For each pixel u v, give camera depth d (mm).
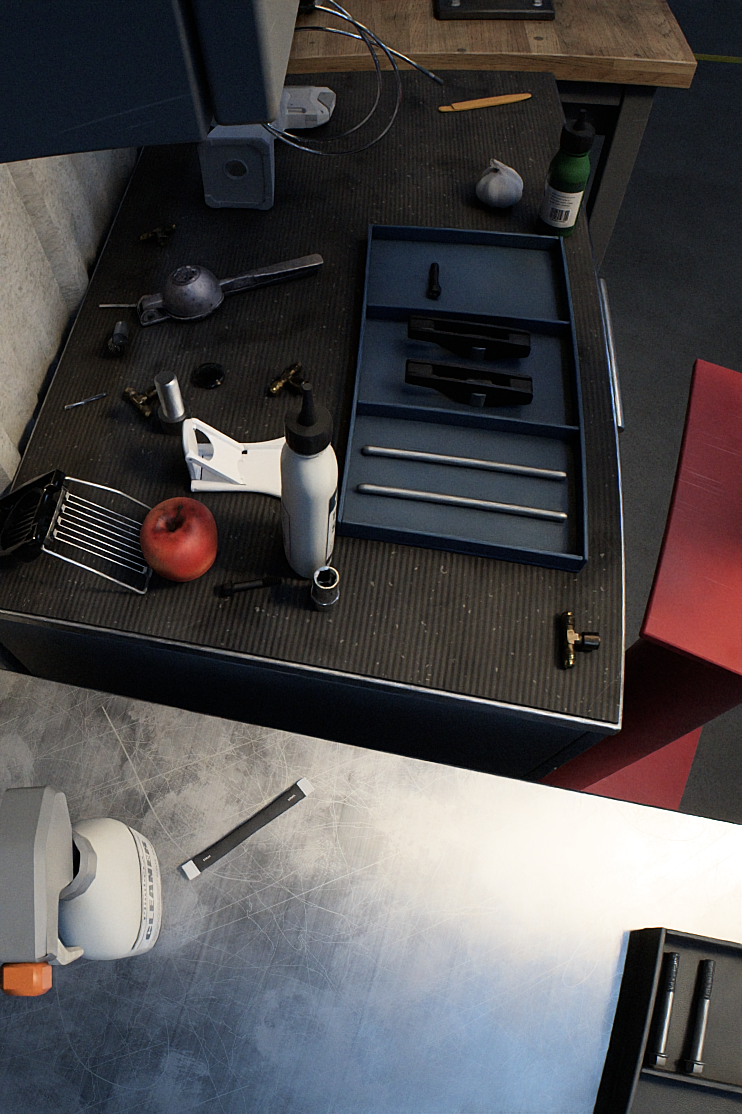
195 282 656
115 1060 455
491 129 646
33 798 318
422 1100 371
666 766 1022
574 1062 342
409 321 557
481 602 479
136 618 585
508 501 493
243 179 693
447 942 405
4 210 626
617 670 420
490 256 580
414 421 550
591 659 431
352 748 480
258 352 642
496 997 378
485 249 585
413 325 553
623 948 355
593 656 431
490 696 453
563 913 380
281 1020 427
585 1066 338
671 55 588
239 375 640
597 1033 343
